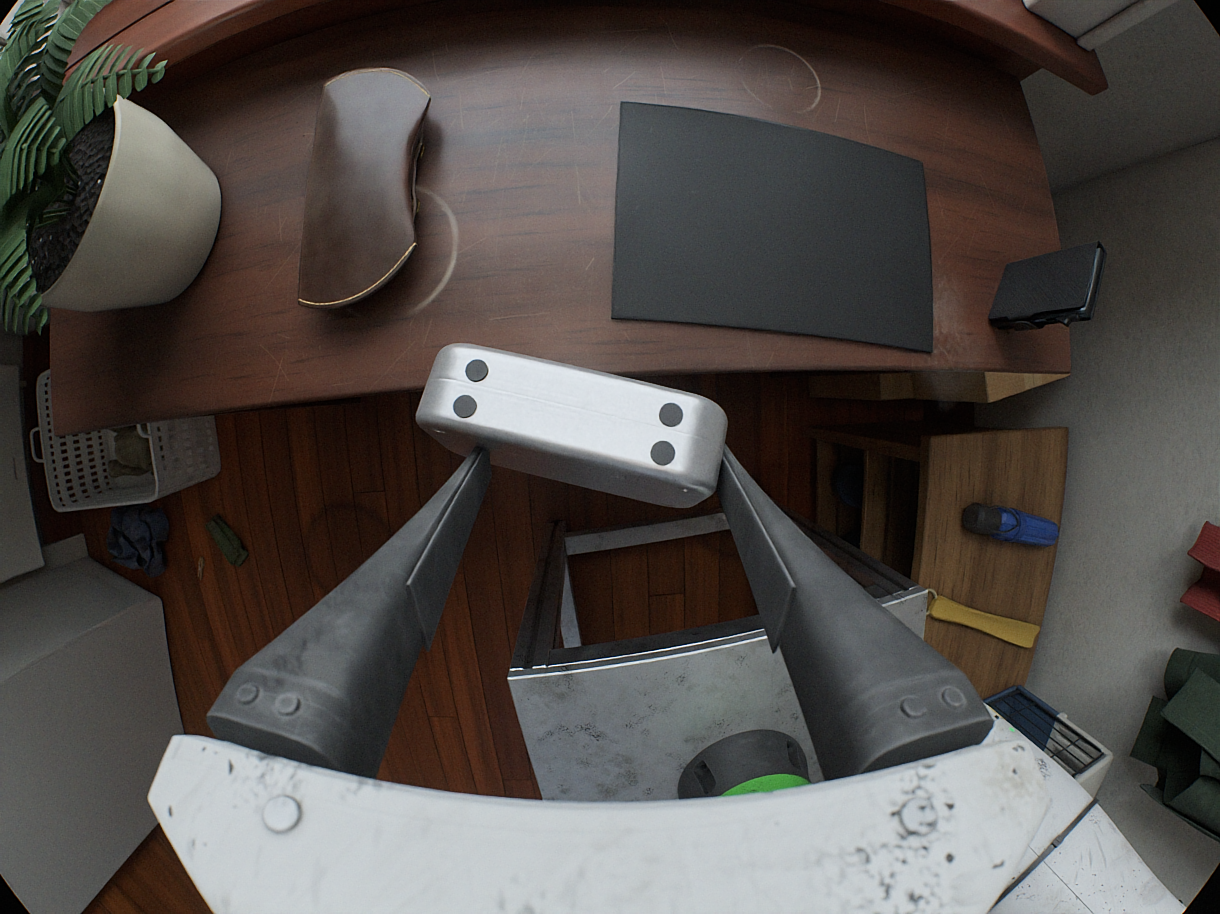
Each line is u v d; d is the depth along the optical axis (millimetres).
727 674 452
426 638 108
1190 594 326
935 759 51
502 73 270
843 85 280
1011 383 566
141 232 189
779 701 460
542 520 1045
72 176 143
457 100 271
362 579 98
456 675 1082
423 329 290
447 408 155
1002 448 596
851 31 273
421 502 1028
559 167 282
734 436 1043
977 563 616
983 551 615
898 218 292
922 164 287
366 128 240
